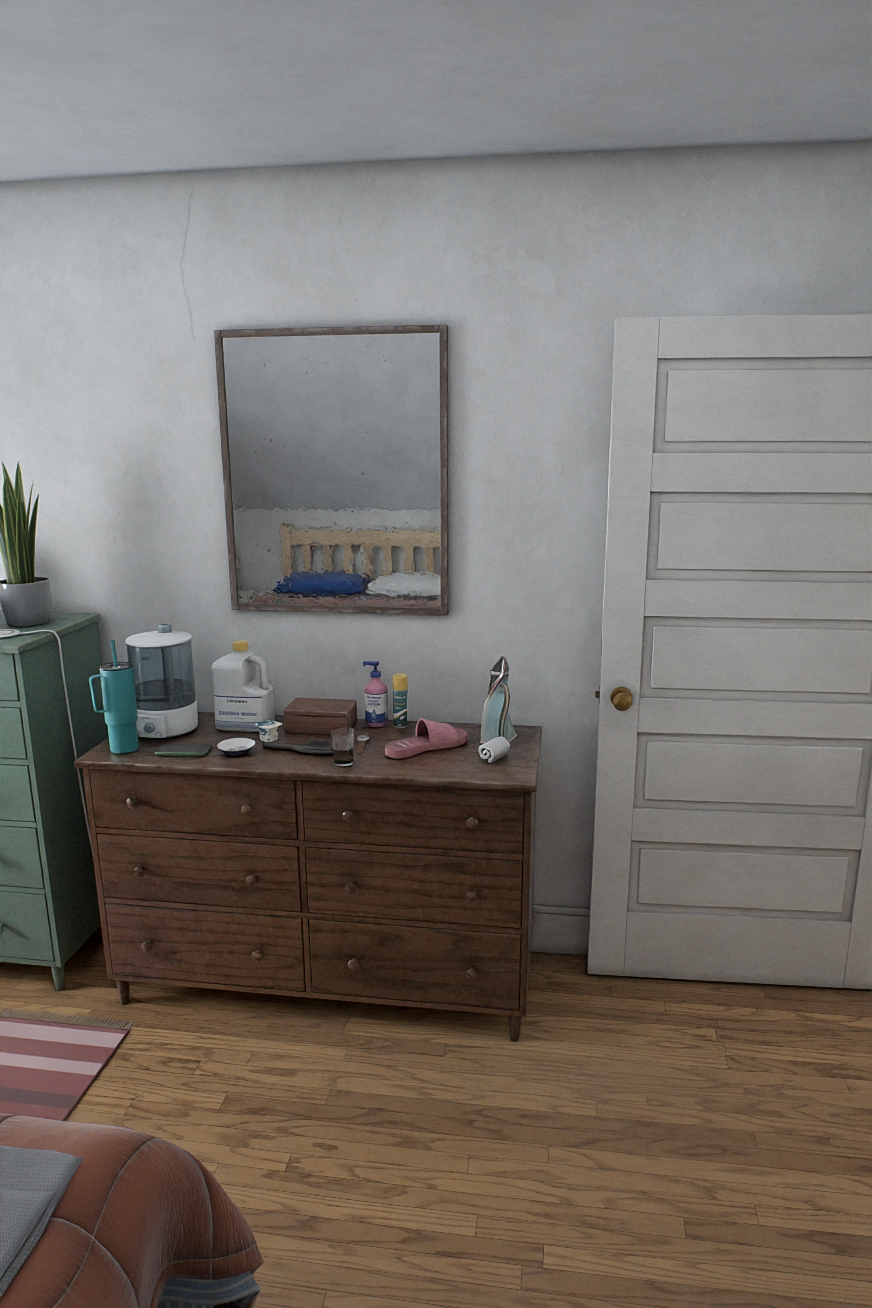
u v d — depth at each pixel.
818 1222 1.977
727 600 2.526
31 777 2.610
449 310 2.554
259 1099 2.360
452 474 2.672
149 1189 1.369
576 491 2.632
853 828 2.657
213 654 2.933
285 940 2.582
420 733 2.626
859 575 2.479
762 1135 2.226
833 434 2.387
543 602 2.730
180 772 2.471
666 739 2.662
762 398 2.384
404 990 2.567
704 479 2.449
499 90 1.955
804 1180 2.089
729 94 1.978
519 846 2.399
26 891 2.717
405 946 2.529
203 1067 2.479
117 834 2.580
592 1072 2.453
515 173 2.438
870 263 2.368
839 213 2.348
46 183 2.625
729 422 2.409
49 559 2.932
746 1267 1.872
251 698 2.704
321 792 2.443
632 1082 2.413
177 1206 1.432
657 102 2.030
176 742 2.655
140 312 2.683
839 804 2.648
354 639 2.849
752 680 2.582
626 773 2.691
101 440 2.803
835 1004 2.730
